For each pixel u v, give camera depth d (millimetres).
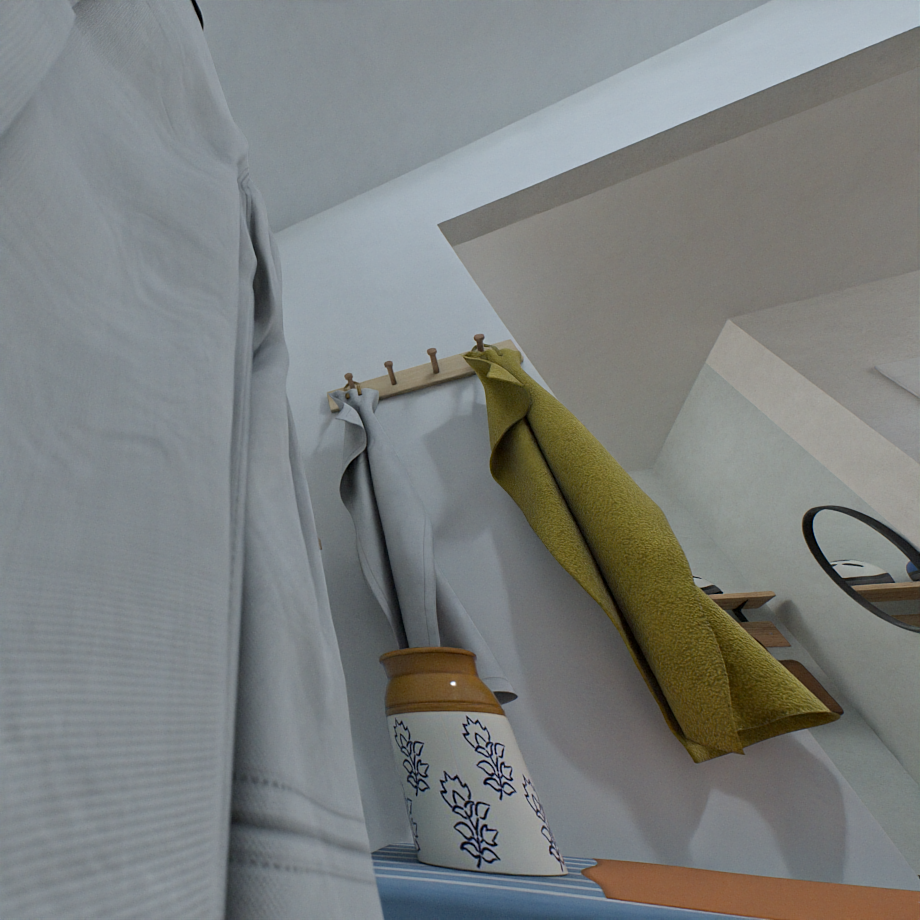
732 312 2036
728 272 1878
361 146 1460
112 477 94
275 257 401
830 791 510
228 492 123
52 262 115
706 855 516
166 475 104
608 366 2280
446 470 854
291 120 1399
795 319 1960
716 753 543
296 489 243
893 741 2083
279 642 142
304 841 117
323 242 1499
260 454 197
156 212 193
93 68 237
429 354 948
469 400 921
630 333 2114
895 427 1648
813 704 504
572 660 636
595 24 1267
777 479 2117
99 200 166
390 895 338
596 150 1202
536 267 1827
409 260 1258
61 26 145
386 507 757
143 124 264
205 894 73
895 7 1078
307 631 160
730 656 552
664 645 547
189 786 77
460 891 328
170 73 309
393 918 331
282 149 1460
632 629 585
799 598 2263
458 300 1094
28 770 61
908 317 1821
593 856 542
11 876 56
